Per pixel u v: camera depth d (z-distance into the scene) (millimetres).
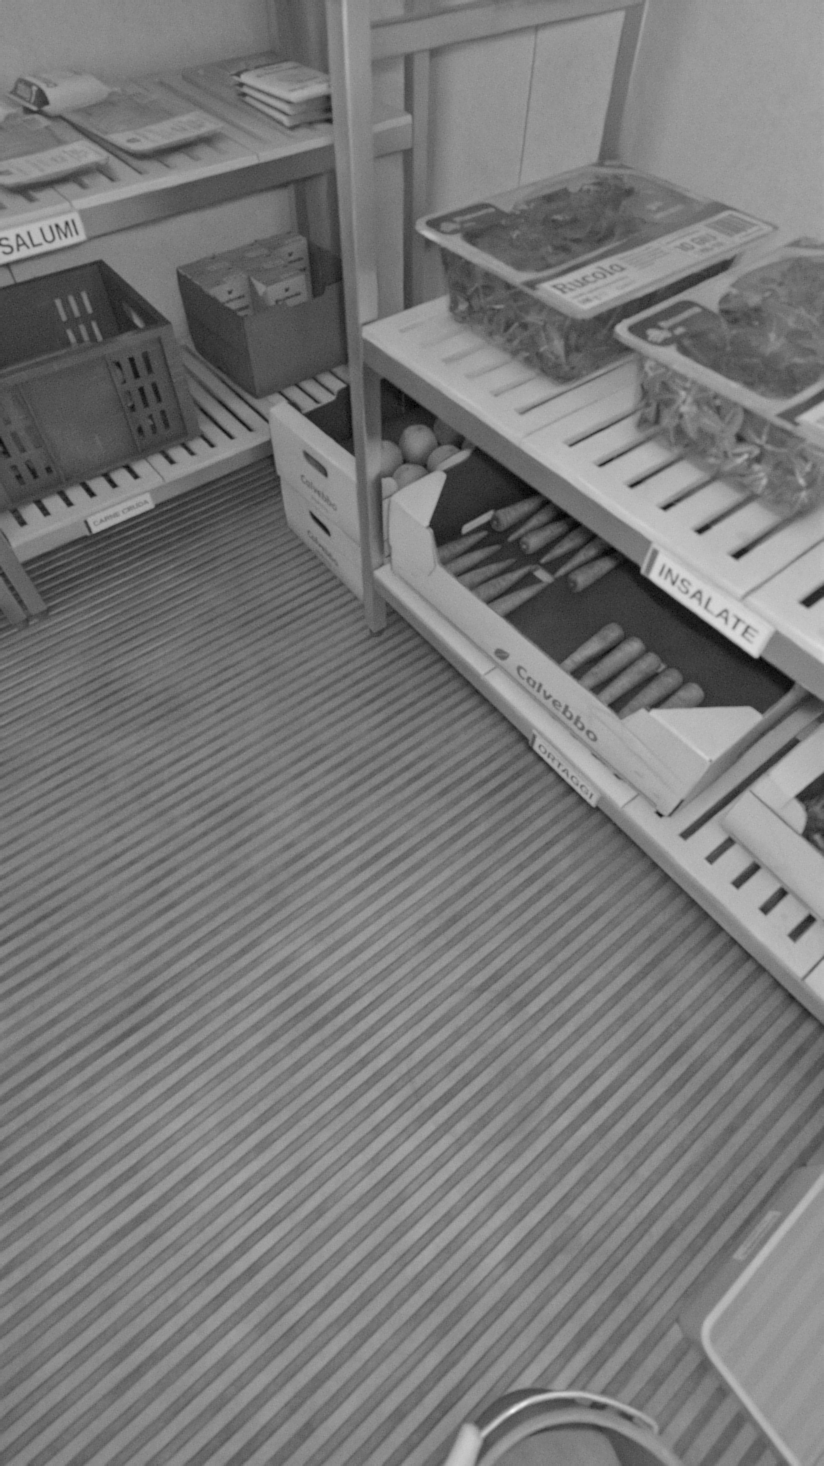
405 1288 792
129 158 1027
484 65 1061
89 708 1233
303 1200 838
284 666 1289
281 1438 722
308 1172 851
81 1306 779
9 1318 774
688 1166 857
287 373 1454
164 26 1243
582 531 1187
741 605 601
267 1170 854
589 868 1072
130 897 1045
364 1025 945
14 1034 935
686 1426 729
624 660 1032
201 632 1333
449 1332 769
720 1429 728
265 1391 744
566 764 979
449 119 1162
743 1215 830
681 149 900
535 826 1111
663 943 1009
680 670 1055
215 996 966
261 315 1332
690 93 860
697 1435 726
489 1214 831
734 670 1056
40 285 1281
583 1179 851
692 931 1022
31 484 1248
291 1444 721
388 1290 789
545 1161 861
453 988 975
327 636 1334
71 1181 844
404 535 1063
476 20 695
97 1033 939
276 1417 733
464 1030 945
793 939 1017
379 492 1059
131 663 1290
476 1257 808
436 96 1159
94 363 1174
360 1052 926
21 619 1317
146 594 1388
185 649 1310
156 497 1324
